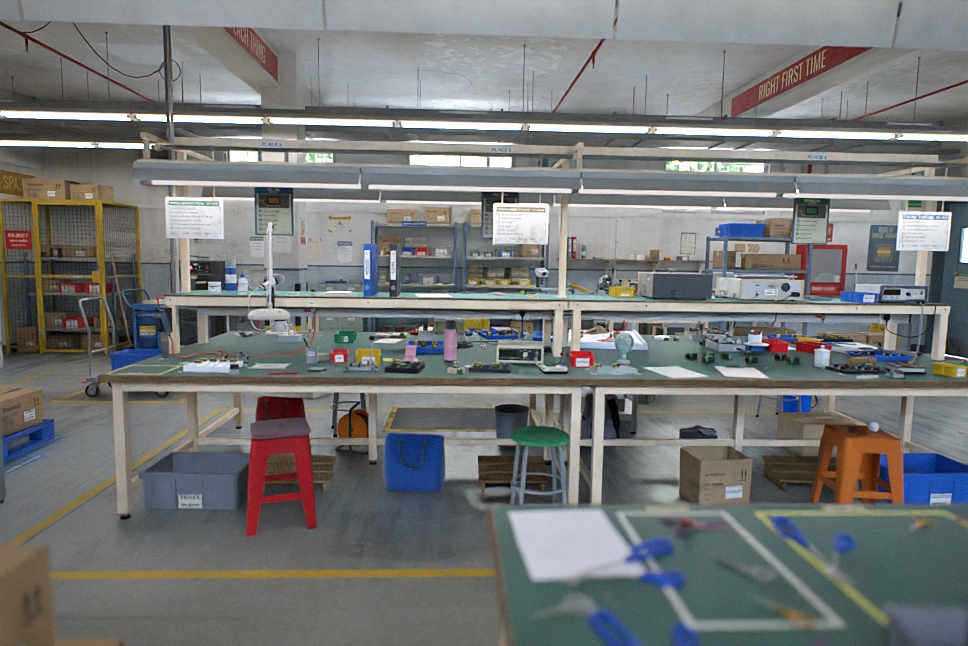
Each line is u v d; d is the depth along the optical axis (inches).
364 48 239.33
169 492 125.95
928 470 146.17
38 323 311.82
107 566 102.93
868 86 279.99
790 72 242.87
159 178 126.68
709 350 160.21
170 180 126.59
